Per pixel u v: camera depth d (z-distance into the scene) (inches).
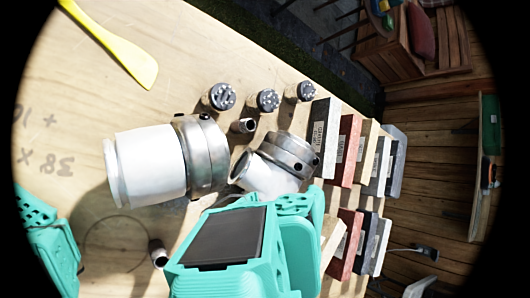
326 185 15.42
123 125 8.44
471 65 56.37
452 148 59.83
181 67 9.68
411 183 67.57
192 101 10.01
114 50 8.00
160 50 9.14
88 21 7.36
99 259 7.91
